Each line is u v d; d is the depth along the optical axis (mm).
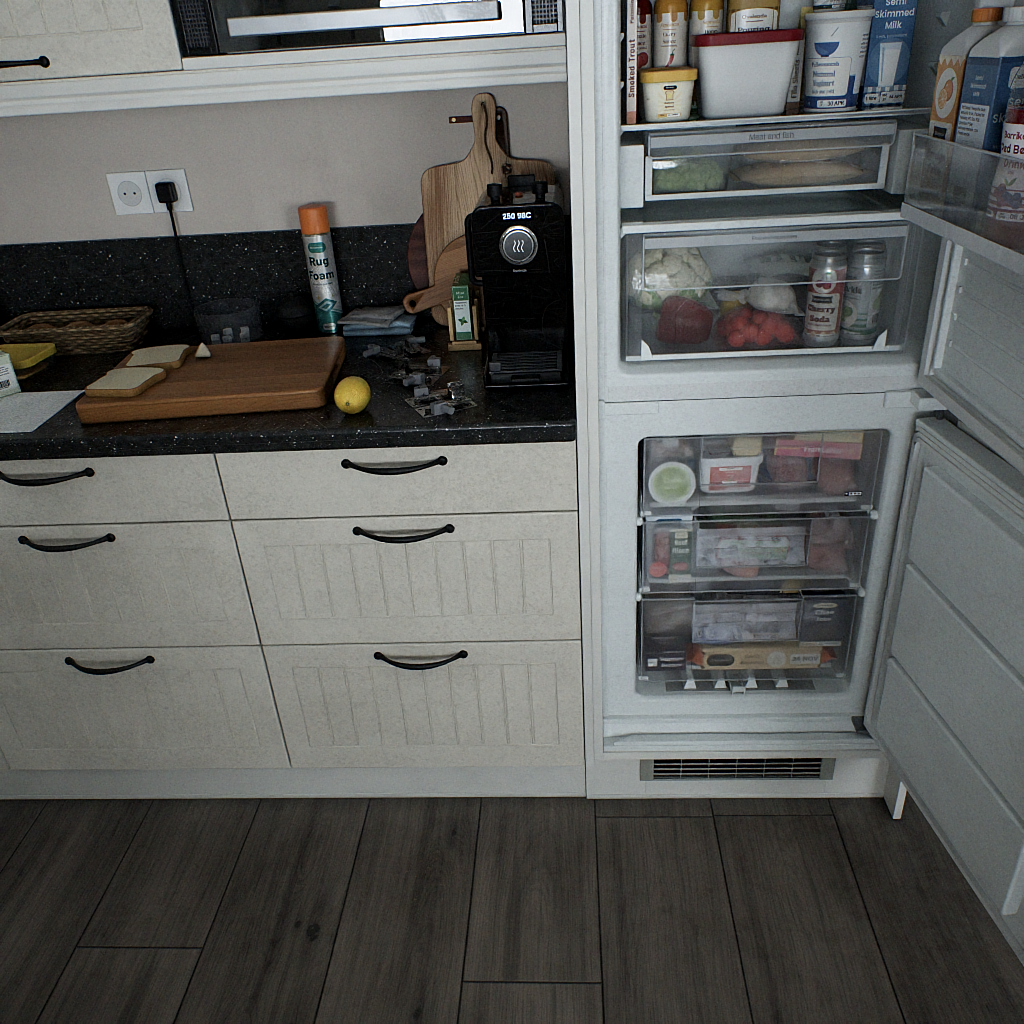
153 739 1766
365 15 1289
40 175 1825
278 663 1655
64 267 1900
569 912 1636
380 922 1641
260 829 1854
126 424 1466
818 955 1532
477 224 1365
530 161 1721
